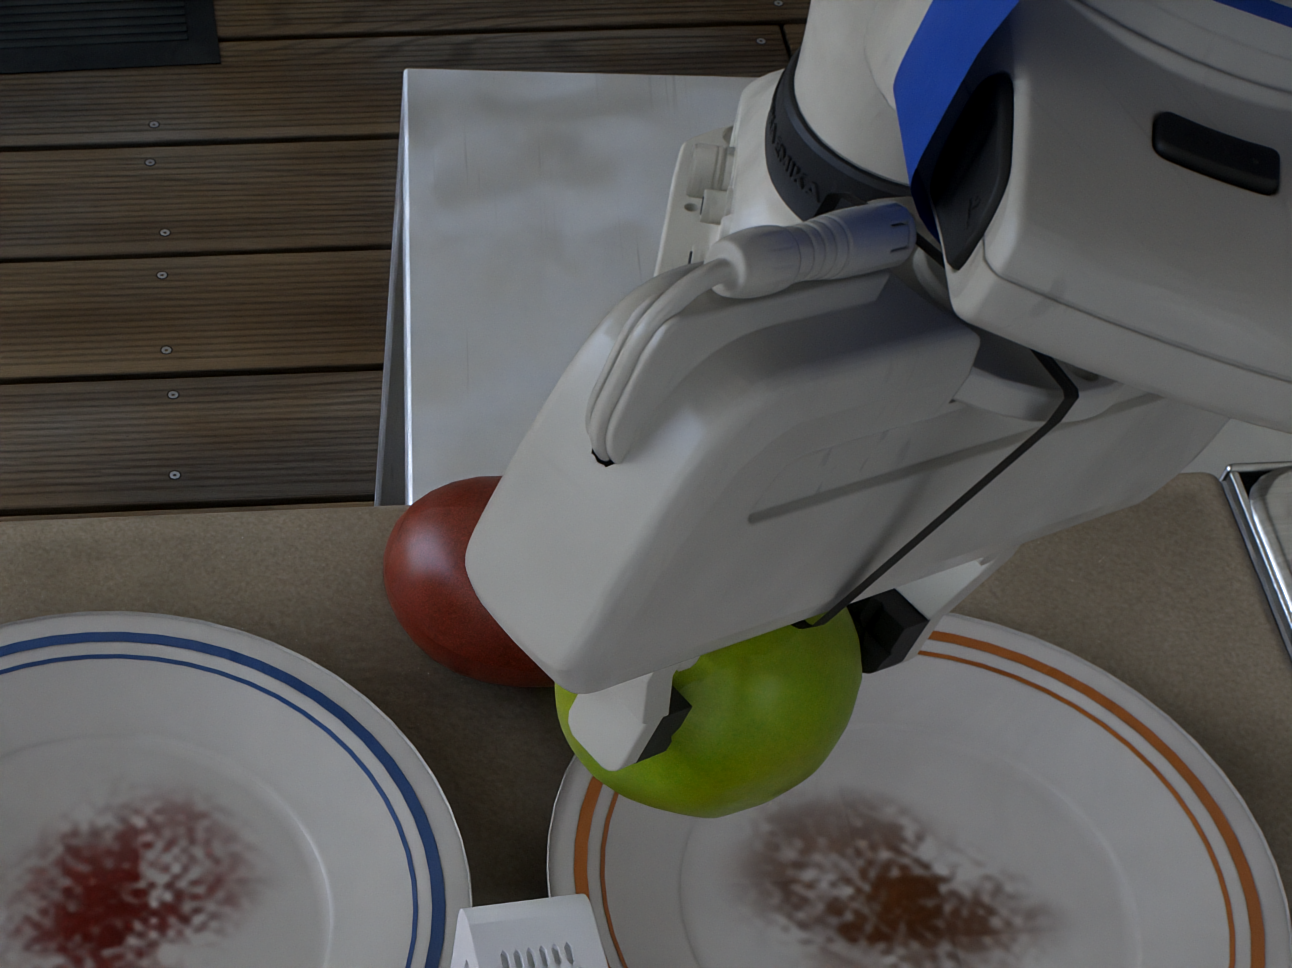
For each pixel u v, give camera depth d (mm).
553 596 417
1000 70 366
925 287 438
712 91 1103
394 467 1285
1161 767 653
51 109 2123
